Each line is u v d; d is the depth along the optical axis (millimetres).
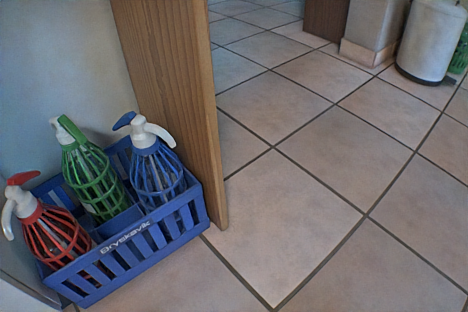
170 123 539
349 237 624
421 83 1096
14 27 383
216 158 473
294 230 644
